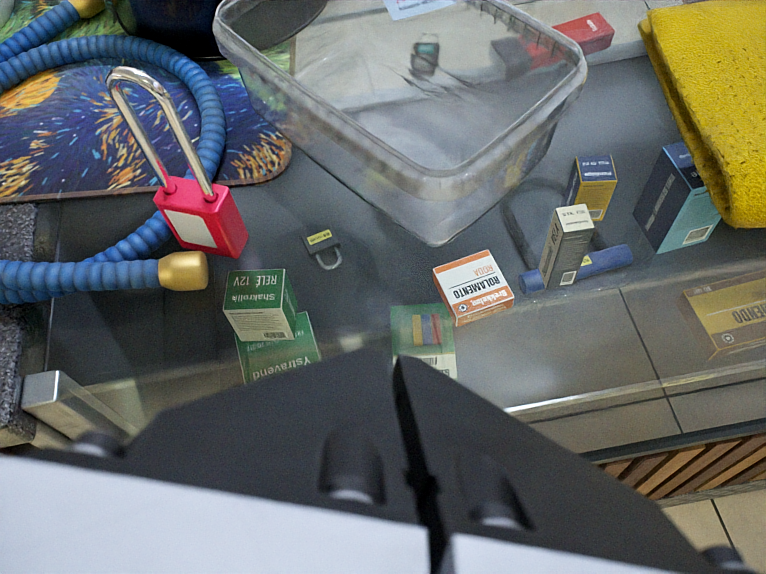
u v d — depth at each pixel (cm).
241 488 6.5
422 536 6.2
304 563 5.7
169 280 34.2
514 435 9.7
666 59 40.3
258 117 42.2
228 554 5.6
